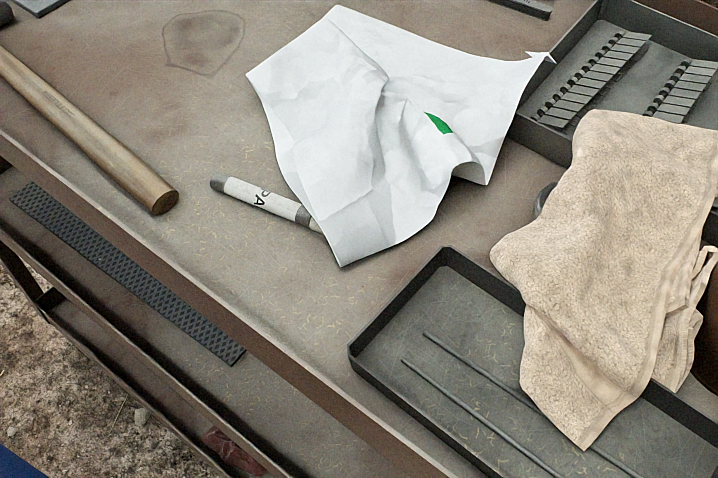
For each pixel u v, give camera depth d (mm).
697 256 490
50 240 943
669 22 667
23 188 988
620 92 642
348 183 534
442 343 478
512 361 475
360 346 472
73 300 868
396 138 571
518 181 578
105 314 877
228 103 626
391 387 439
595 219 483
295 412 806
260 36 684
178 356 844
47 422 1268
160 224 543
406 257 530
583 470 431
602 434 445
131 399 1300
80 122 576
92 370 1333
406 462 418
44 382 1315
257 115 618
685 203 515
